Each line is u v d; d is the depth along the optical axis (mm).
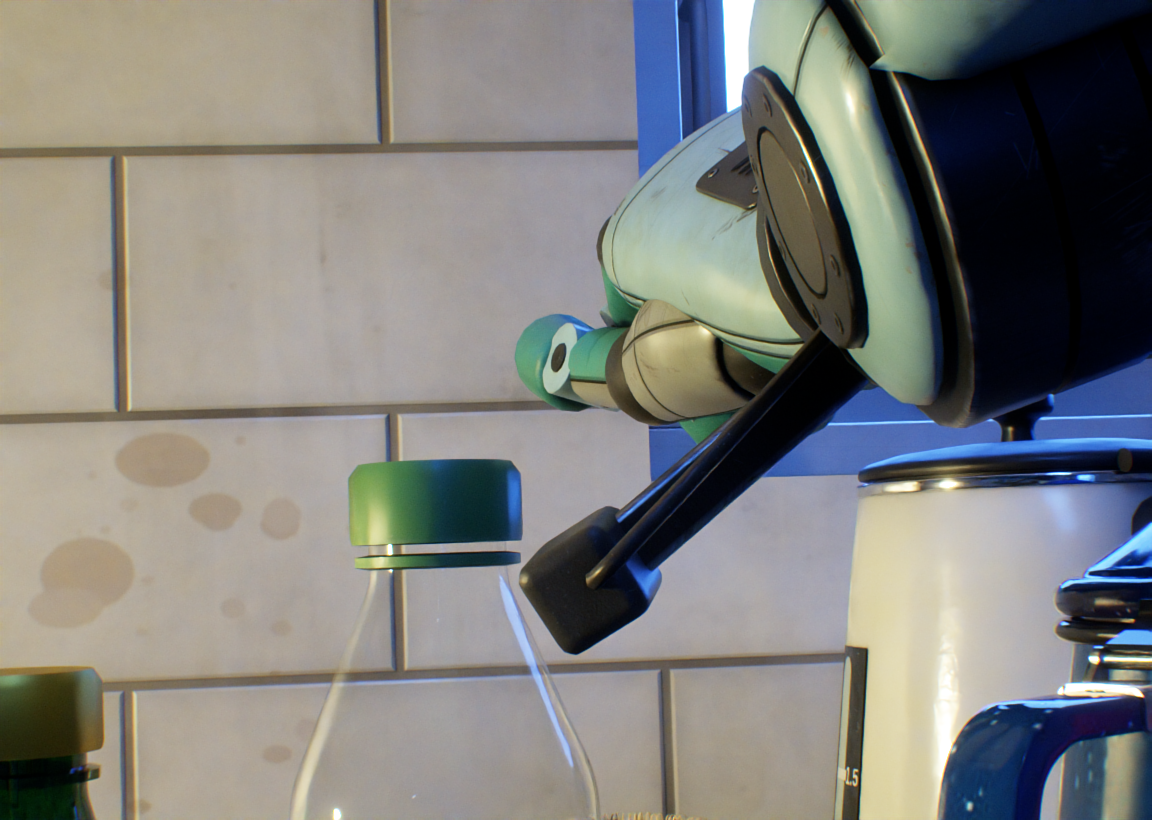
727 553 728
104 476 707
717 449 322
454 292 725
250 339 716
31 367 707
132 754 701
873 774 579
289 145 723
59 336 709
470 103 731
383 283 722
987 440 770
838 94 254
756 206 404
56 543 704
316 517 714
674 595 725
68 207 713
